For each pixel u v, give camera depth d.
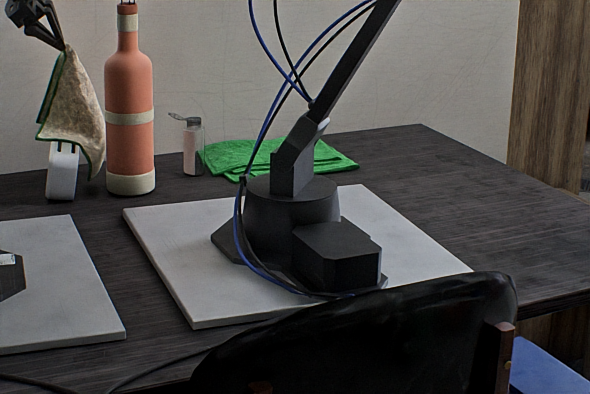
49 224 1.491
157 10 1.824
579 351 2.649
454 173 1.796
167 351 1.174
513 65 2.218
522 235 1.532
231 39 1.907
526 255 1.461
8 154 1.786
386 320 1.036
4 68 1.734
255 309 1.253
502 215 1.609
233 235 1.448
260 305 1.264
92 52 1.796
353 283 1.289
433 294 1.053
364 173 1.783
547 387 1.643
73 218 1.551
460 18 2.118
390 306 1.031
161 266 1.364
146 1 1.810
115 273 1.370
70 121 1.682
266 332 1.008
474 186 1.734
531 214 1.616
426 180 1.757
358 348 1.039
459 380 1.145
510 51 2.202
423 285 1.048
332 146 1.924
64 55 1.653
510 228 1.558
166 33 1.846
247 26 1.912
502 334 1.144
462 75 2.165
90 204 1.609
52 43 1.626
